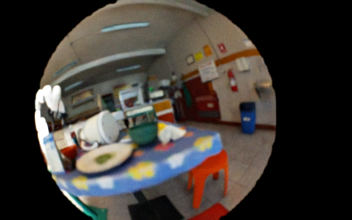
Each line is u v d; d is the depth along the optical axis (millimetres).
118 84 6276
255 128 1380
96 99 5870
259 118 1251
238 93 1703
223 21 985
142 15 1547
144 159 284
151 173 237
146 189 1025
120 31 2016
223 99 2177
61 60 1679
